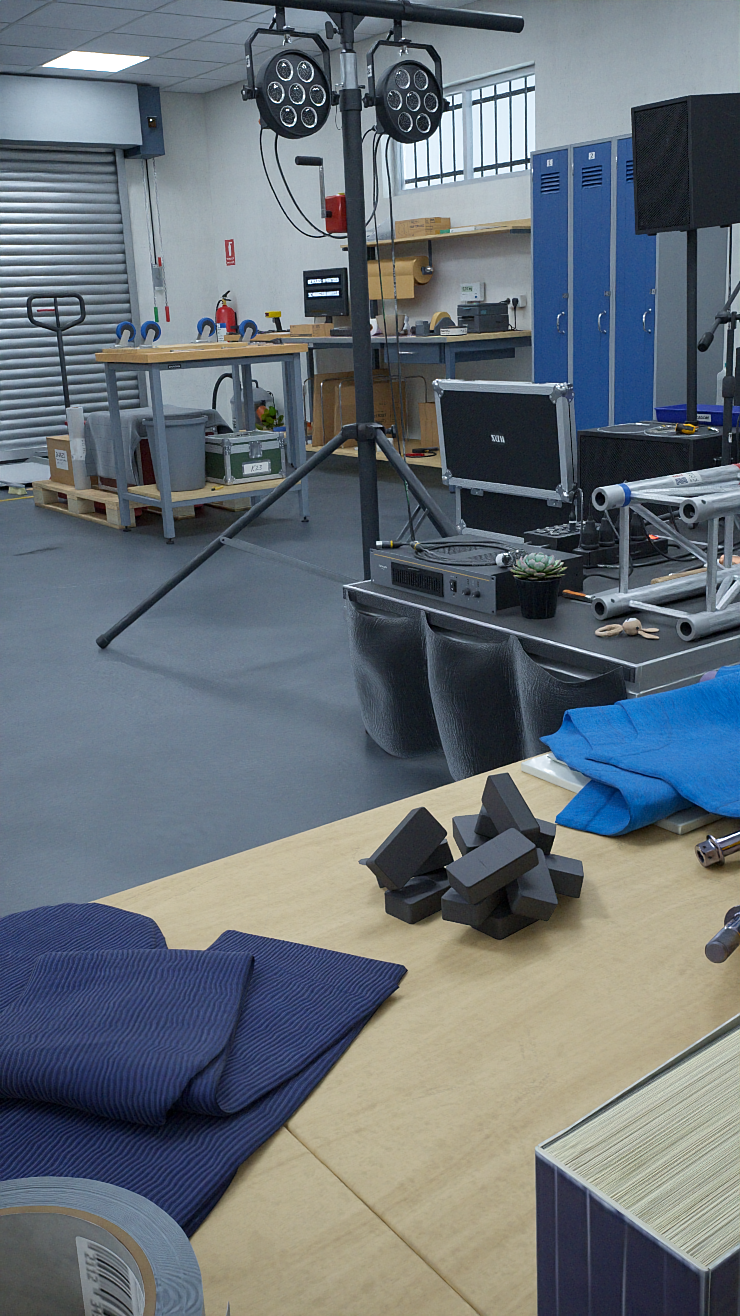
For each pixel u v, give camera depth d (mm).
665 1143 168
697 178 3901
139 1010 502
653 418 6141
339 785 2893
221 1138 439
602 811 696
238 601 4751
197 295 10266
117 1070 453
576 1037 499
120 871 2501
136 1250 336
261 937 583
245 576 5186
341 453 7972
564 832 688
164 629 4384
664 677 2407
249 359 6037
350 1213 409
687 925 582
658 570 3129
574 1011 517
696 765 704
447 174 8046
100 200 9577
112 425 6230
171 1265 330
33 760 3150
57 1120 454
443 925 592
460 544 3106
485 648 2681
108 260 9708
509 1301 371
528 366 7512
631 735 795
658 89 6342
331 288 8705
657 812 671
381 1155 436
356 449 8023
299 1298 375
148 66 8743
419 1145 440
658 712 811
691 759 722
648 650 2442
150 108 9417
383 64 8063
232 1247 397
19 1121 454
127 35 7738
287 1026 505
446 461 5074
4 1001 534
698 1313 148
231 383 10499
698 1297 148
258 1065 479
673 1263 150
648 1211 156
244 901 626
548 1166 166
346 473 8166
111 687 3734
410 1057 491
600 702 2398
